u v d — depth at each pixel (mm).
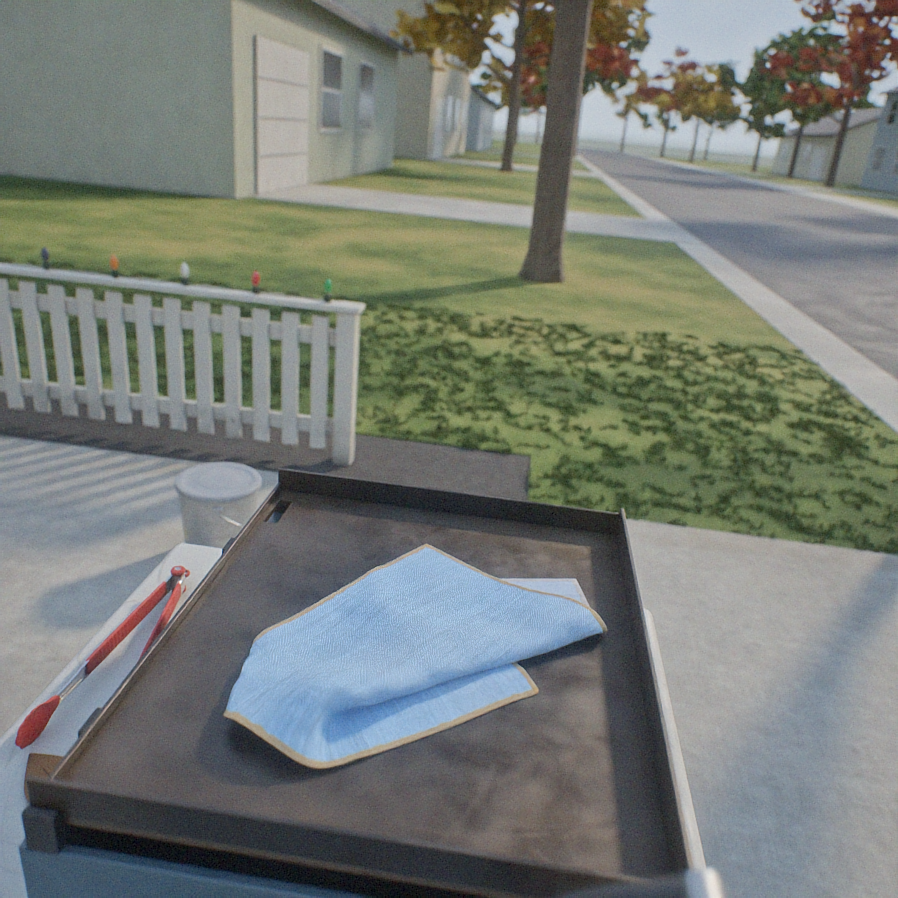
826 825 1586
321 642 604
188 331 4516
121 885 449
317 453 3116
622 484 3067
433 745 520
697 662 2051
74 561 2227
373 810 467
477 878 422
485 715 551
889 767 1756
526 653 603
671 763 483
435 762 507
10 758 643
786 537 2787
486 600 679
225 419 3051
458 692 565
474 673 588
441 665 565
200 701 539
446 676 565
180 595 860
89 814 440
